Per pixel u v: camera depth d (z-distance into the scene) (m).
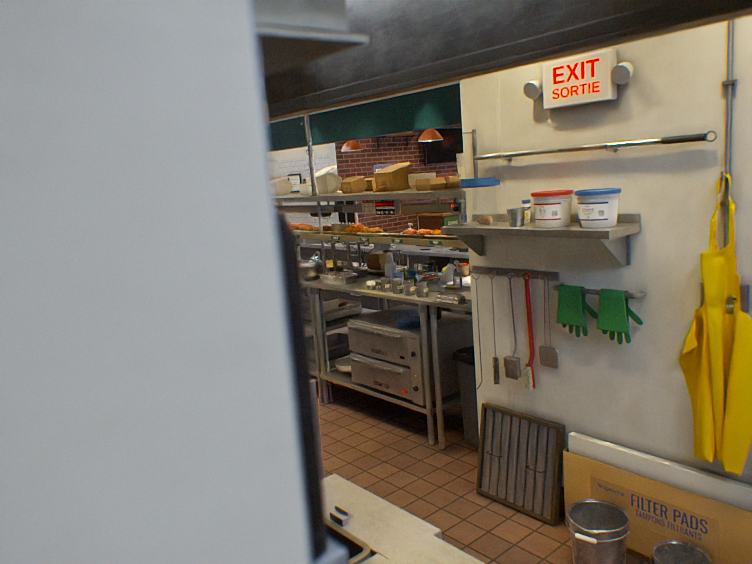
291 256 0.357
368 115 5.367
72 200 0.239
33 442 0.237
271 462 0.307
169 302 0.267
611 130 2.672
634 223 2.658
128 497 0.262
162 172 0.261
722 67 2.312
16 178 0.227
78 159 0.240
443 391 4.210
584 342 2.948
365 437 4.325
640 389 2.773
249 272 0.291
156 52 0.256
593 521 2.888
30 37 0.226
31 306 0.233
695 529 2.600
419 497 3.485
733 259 2.349
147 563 0.270
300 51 0.501
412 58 1.544
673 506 2.656
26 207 0.230
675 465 2.660
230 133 0.279
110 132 0.246
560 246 2.958
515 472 3.303
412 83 1.497
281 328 0.304
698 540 2.598
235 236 0.285
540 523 3.149
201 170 0.272
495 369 3.349
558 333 3.050
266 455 0.305
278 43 0.465
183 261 0.270
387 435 4.328
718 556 2.547
